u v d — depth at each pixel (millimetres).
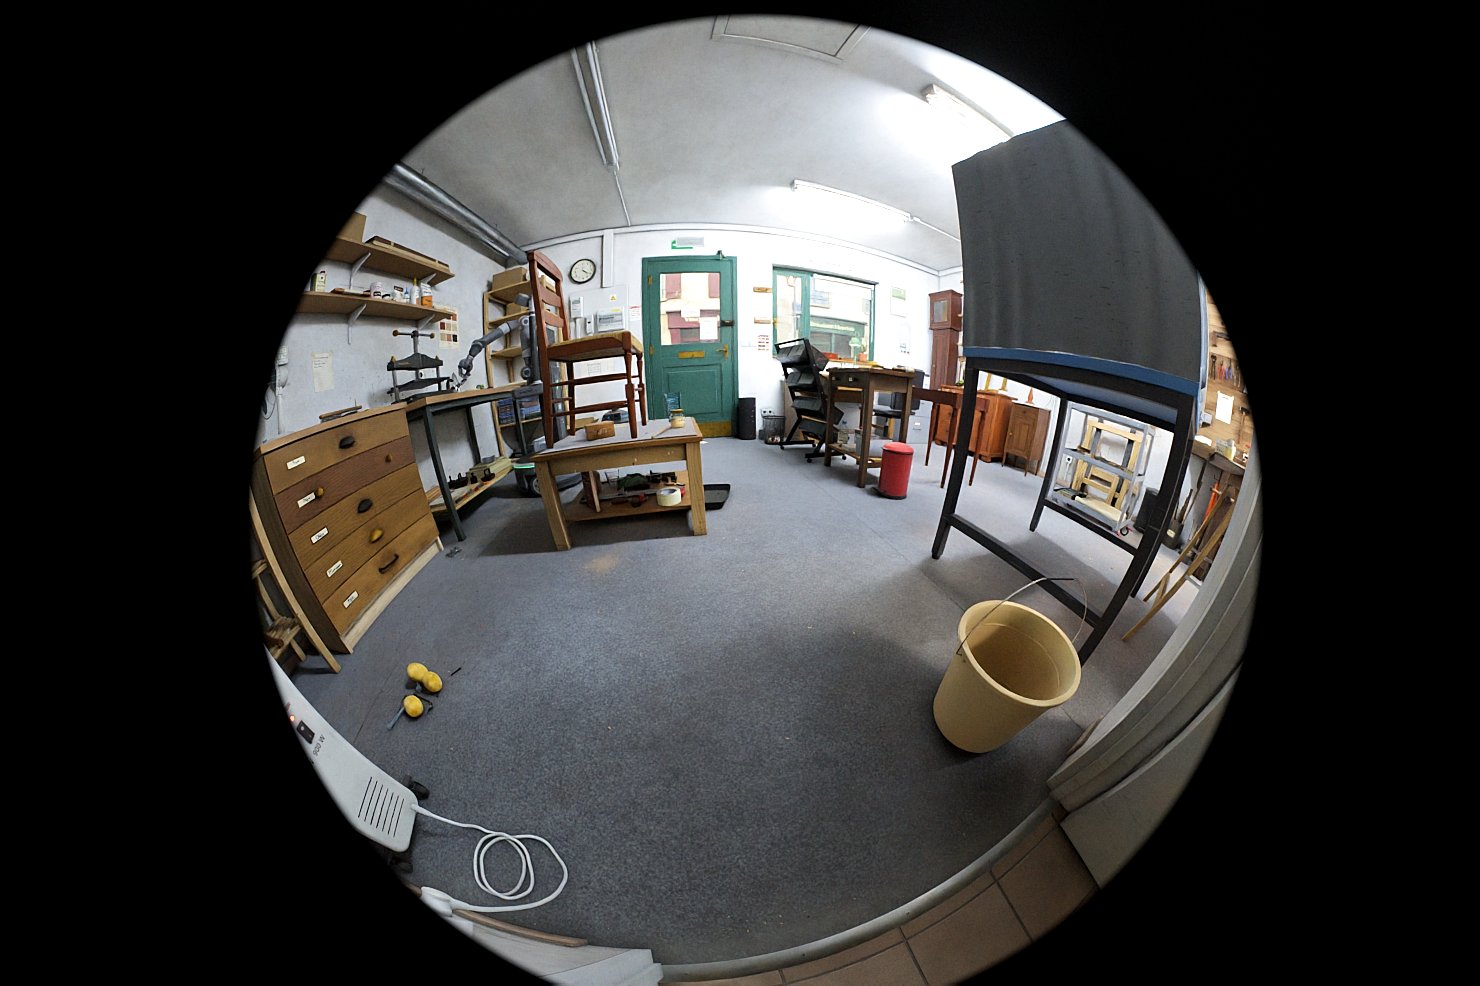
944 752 475
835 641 818
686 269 2626
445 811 243
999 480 2265
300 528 285
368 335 660
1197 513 791
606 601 964
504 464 1992
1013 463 2852
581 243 2169
